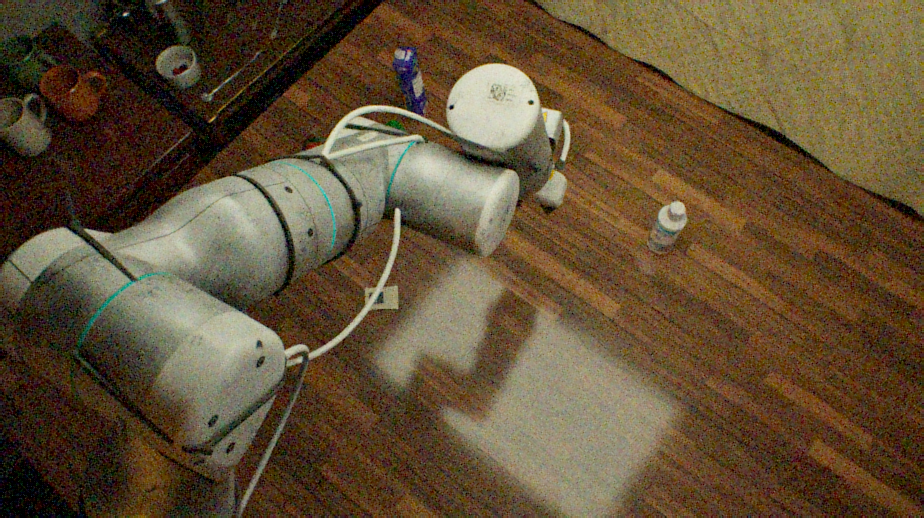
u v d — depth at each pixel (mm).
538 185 853
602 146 1337
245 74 1577
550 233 1261
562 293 1211
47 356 419
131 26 1652
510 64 1428
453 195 711
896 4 990
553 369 1154
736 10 1167
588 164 1320
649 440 1100
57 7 1574
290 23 1638
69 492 1093
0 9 1472
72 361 412
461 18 1486
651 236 1211
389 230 1274
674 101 1376
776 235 1245
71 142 1415
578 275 1224
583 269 1229
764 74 1242
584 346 1169
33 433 1134
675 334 1173
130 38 1636
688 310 1190
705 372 1143
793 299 1192
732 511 1050
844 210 1262
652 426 1109
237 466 1103
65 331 413
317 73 1435
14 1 1486
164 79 1579
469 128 705
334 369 1166
